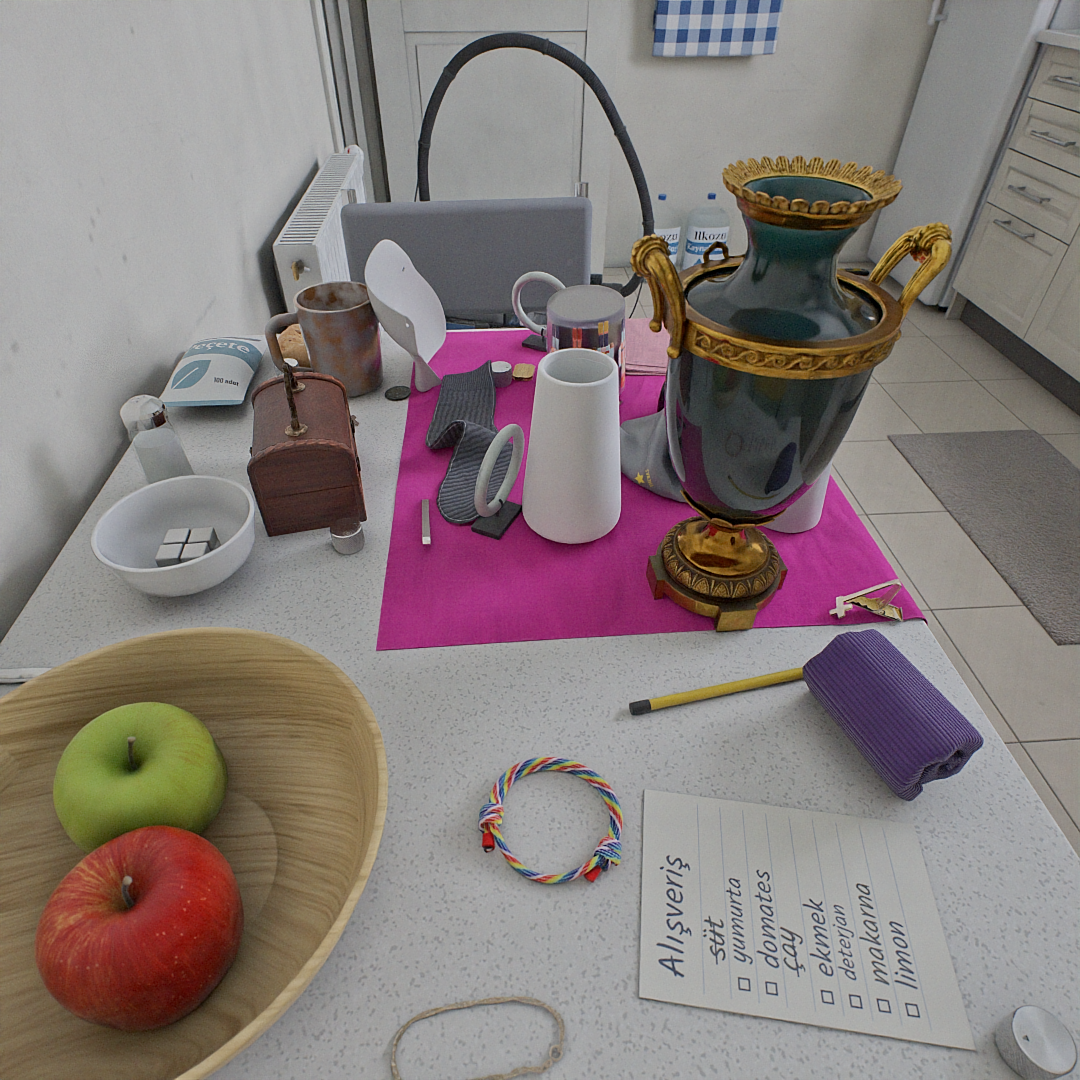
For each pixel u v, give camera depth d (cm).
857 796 40.1
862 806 39.6
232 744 40.4
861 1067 30.5
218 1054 24.8
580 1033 31.4
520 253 108.5
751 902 35.5
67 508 60.0
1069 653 144.8
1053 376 224.8
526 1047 31.0
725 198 292.4
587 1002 32.3
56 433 58.9
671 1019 31.8
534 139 257.2
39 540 56.2
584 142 259.4
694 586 48.4
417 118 249.4
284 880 35.3
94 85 67.1
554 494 52.5
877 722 38.9
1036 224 220.2
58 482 58.9
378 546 56.0
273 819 37.9
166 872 29.2
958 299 263.3
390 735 42.9
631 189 287.5
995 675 140.4
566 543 56.2
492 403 71.8
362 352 70.6
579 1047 31.0
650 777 40.9
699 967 33.3
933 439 204.1
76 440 61.7
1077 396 216.0
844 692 40.7
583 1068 30.4
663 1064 30.6
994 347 250.4
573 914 35.2
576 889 36.1
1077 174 204.3
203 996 29.9
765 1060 30.7
